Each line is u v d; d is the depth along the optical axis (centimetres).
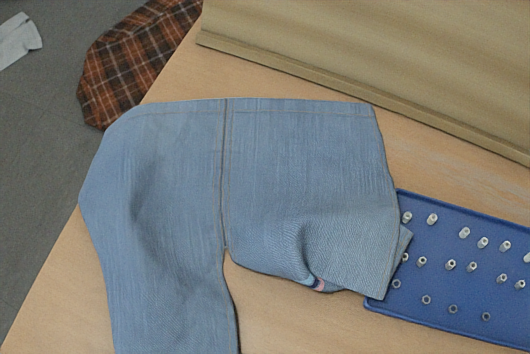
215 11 59.9
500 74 49.9
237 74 60.6
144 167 53.5
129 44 173.0
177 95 59.8
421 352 46.5
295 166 54.8
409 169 54.5
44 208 149.3
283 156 55.4
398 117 57.3
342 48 56.3
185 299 47.4
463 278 48.9
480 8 46.6
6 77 172.1
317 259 48.4
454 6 47.8
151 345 45.2
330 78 58.0
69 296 50.3
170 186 54.4
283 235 47.4
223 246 51.5
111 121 159.6
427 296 48.0
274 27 58.2
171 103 59.0
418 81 54.8
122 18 179.7
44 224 147.1
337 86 58.2
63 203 149.7
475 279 48.8
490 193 52.9
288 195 52.6
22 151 158.2
